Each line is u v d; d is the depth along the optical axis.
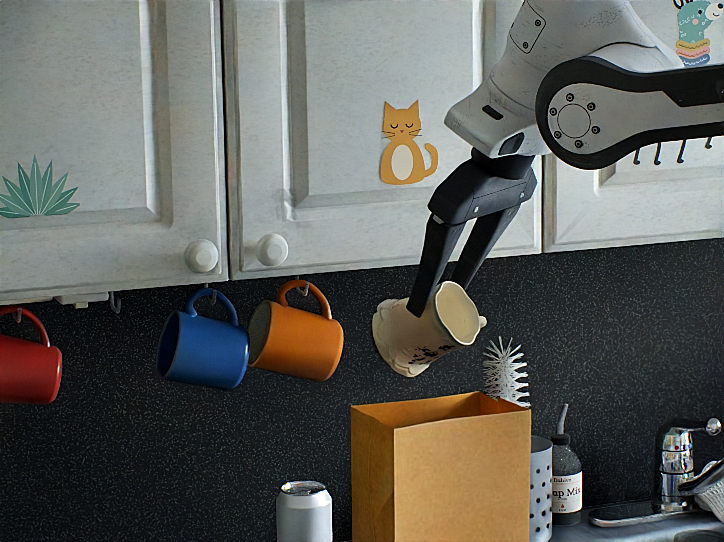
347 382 2.424
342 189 2.033
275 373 2.385
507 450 1.902
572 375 2.544
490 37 2.070
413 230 2.073
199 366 2.105
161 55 1.939
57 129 1.908
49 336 2.269
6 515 2.289
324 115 2.011
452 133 2.069
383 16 2.015
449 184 1.781
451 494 1.886
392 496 1.858
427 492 1.874
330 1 1.991
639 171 2.164
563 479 2.480
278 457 2.407
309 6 1.983
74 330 2.279
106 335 2.295
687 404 2.620
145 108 1.939
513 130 1.725
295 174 2.017
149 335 2.315
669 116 1.591
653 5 2.132
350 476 2.449
